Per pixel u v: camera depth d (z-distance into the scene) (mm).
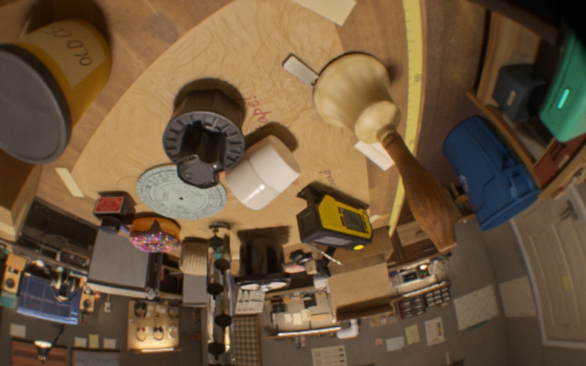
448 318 1521
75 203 271
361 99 126
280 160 179
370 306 567
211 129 144
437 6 396
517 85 361
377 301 559
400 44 110
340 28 107
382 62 129
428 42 584
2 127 55
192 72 136
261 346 2461
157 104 157
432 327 1584
